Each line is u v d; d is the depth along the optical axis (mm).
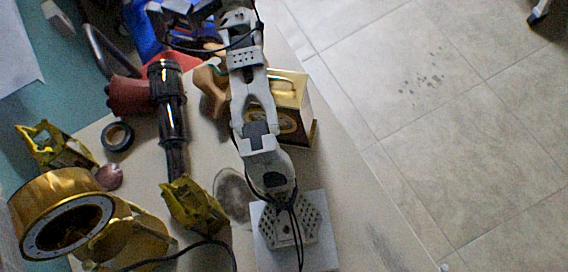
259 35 660
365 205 810
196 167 889
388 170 1705
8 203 572
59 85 1333
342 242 793
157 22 1293
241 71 653
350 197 820
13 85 829
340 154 852
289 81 680
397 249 775
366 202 812
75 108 1355
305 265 773
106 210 631
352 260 780
